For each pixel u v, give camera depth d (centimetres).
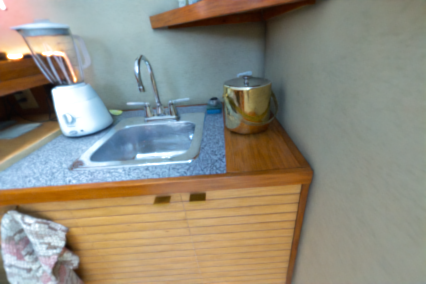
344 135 32.7
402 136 21.9
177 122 77.5
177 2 76.6
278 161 49.3
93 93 72.0
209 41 83.6
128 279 67.7
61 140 70.4
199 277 68.2
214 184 45.9
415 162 20.6
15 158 58.6
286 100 61.4
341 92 32.6
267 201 50.7
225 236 57.4
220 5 49.9
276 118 73.7
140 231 55.4
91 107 70.3
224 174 46.1
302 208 51.6
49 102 92.8
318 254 46.3
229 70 89.7
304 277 57.1
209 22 78.6
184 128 78.5
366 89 26.9
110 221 52.9
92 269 64.2
